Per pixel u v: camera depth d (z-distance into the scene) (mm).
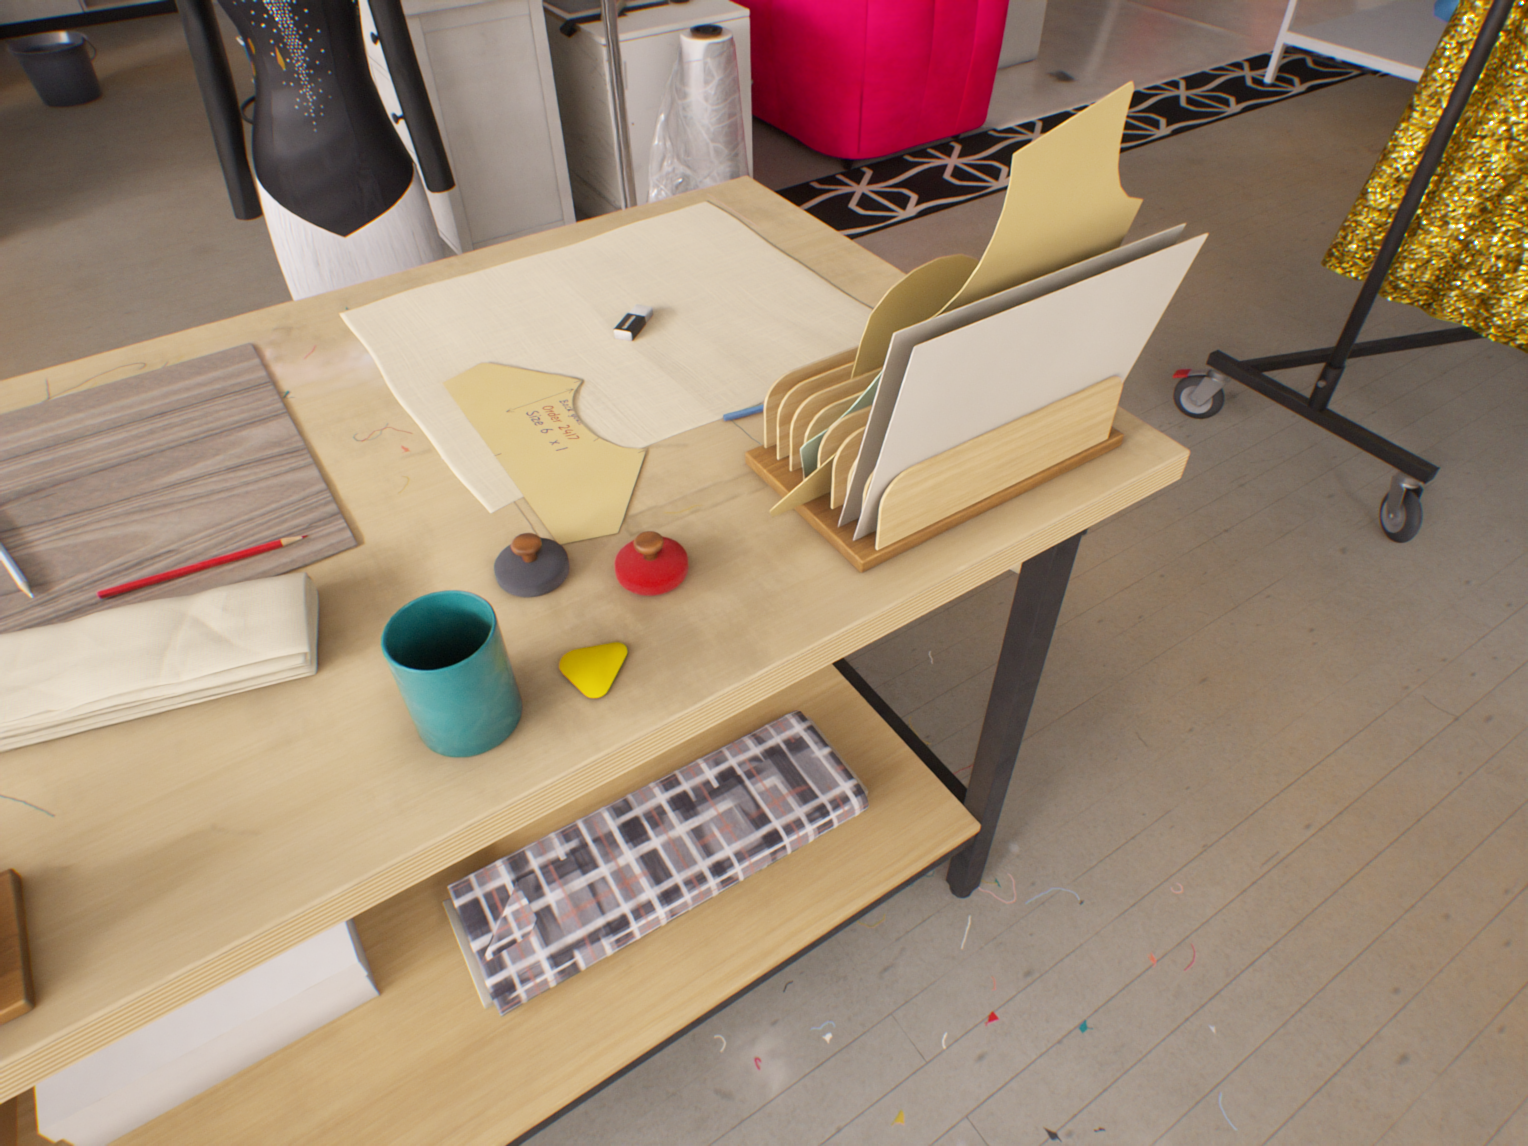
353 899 630
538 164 2883
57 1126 1035
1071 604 2030
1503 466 2348
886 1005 1444
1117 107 646
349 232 2387
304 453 942
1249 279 3024
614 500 888
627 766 716
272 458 936
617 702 724
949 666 1912
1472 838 1633
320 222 2363
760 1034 1416
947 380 708
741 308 1139
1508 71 1929
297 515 876
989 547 841
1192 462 2369
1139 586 2066
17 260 3188
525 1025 1196
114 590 800
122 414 991
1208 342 2762
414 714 665
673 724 717
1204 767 1739
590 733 704
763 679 750
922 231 3283
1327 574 2088
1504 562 2109
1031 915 1543
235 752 694
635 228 1293
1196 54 4592
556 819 1402
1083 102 4129
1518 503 2249
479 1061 1166
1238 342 2761
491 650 645
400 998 1221
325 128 2221
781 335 1095
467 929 1235
